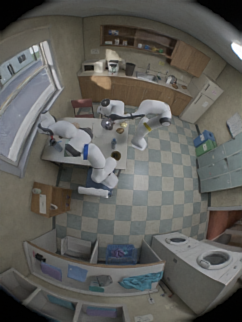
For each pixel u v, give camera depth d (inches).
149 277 22.40
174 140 92.60
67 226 58.77
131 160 80.95
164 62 60.09
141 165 80.37
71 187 69.27
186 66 49.37
